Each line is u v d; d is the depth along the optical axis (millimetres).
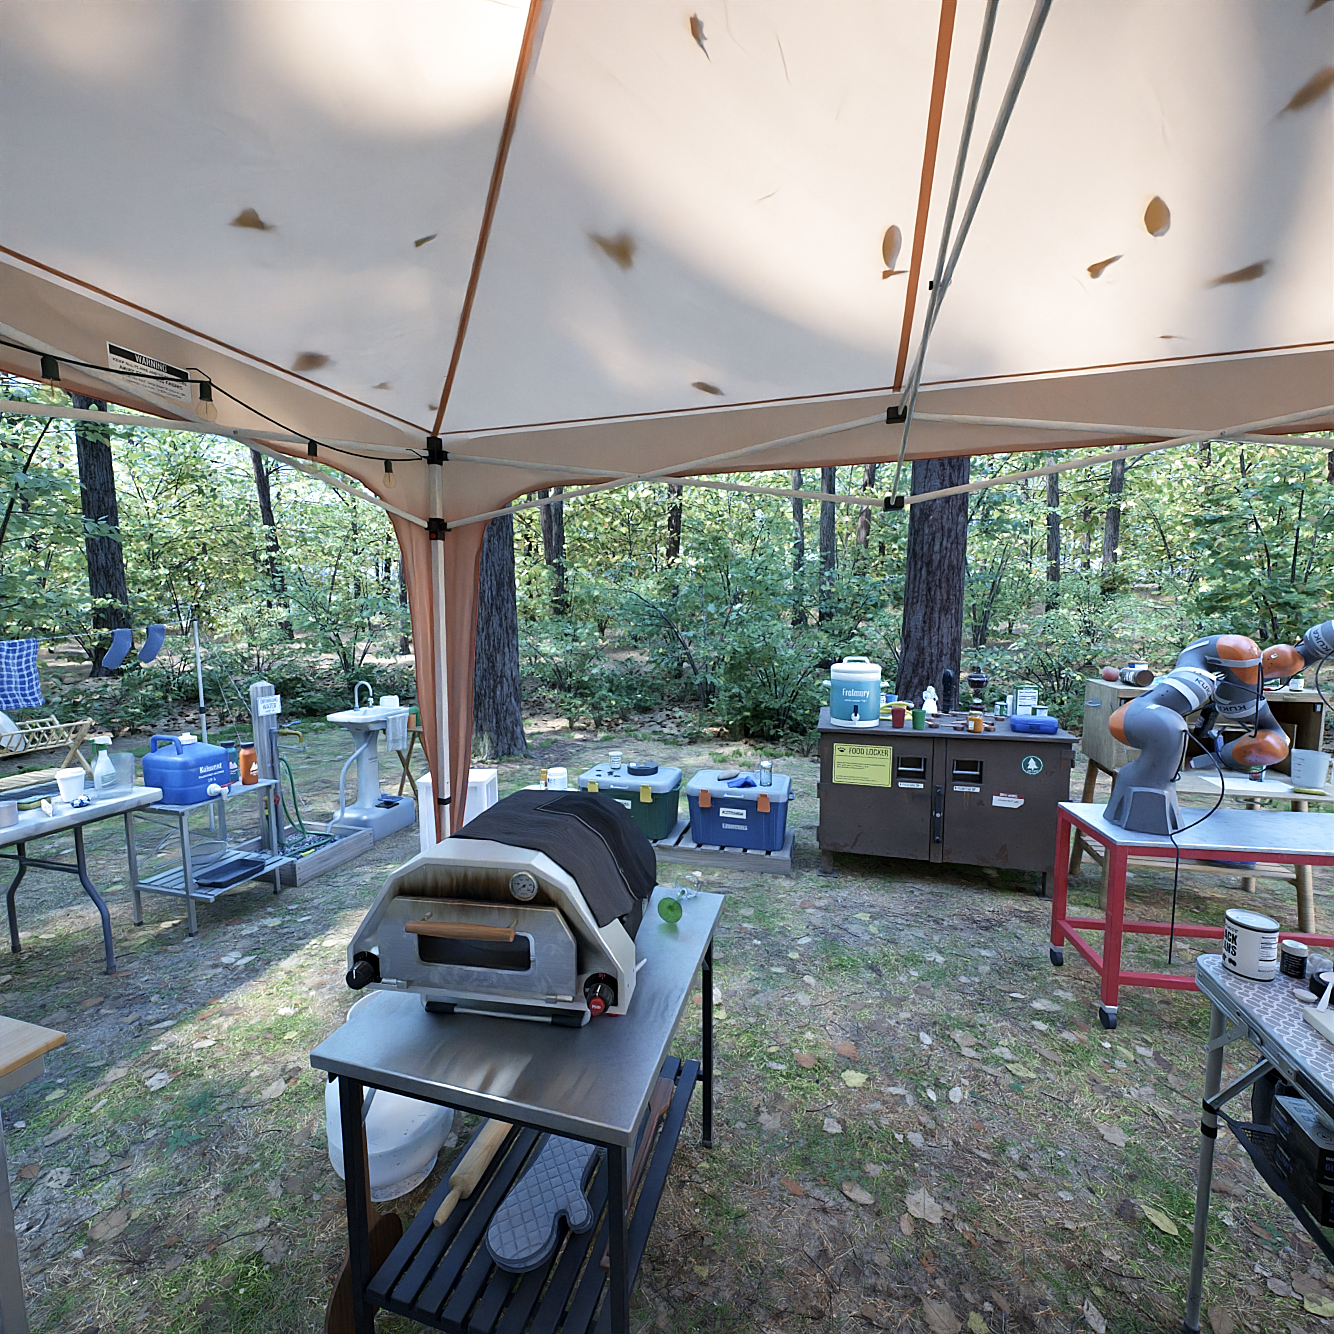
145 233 1036
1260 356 1480
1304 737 2829
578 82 1094
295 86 919
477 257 1440
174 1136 1758
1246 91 971
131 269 1100
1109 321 1382
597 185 1230
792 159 1134
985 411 1652
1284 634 6021
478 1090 999
